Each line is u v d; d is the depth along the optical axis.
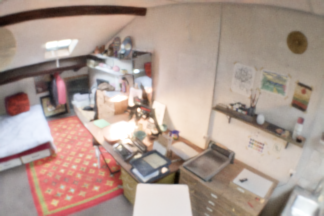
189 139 2.548
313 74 1.193
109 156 3.271
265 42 1.472
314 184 1.294
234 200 1.445
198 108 2.304
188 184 1.852
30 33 2.022
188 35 2.133
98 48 3.877
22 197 1.990
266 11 1.358
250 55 1.629
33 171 2.566
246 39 1.611
